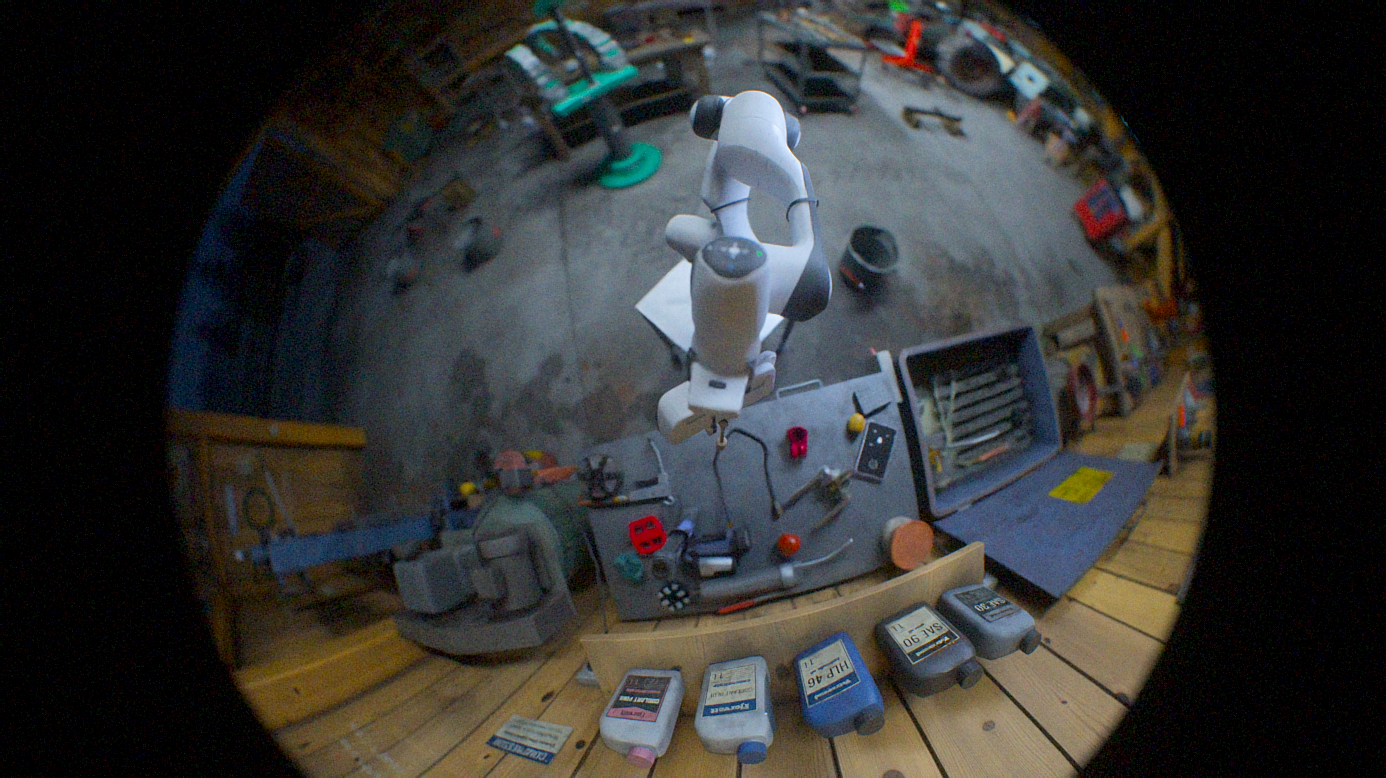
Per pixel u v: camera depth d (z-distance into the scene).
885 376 0.837
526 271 2.080
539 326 2.016
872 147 1.734
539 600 0.732
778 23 1.091
